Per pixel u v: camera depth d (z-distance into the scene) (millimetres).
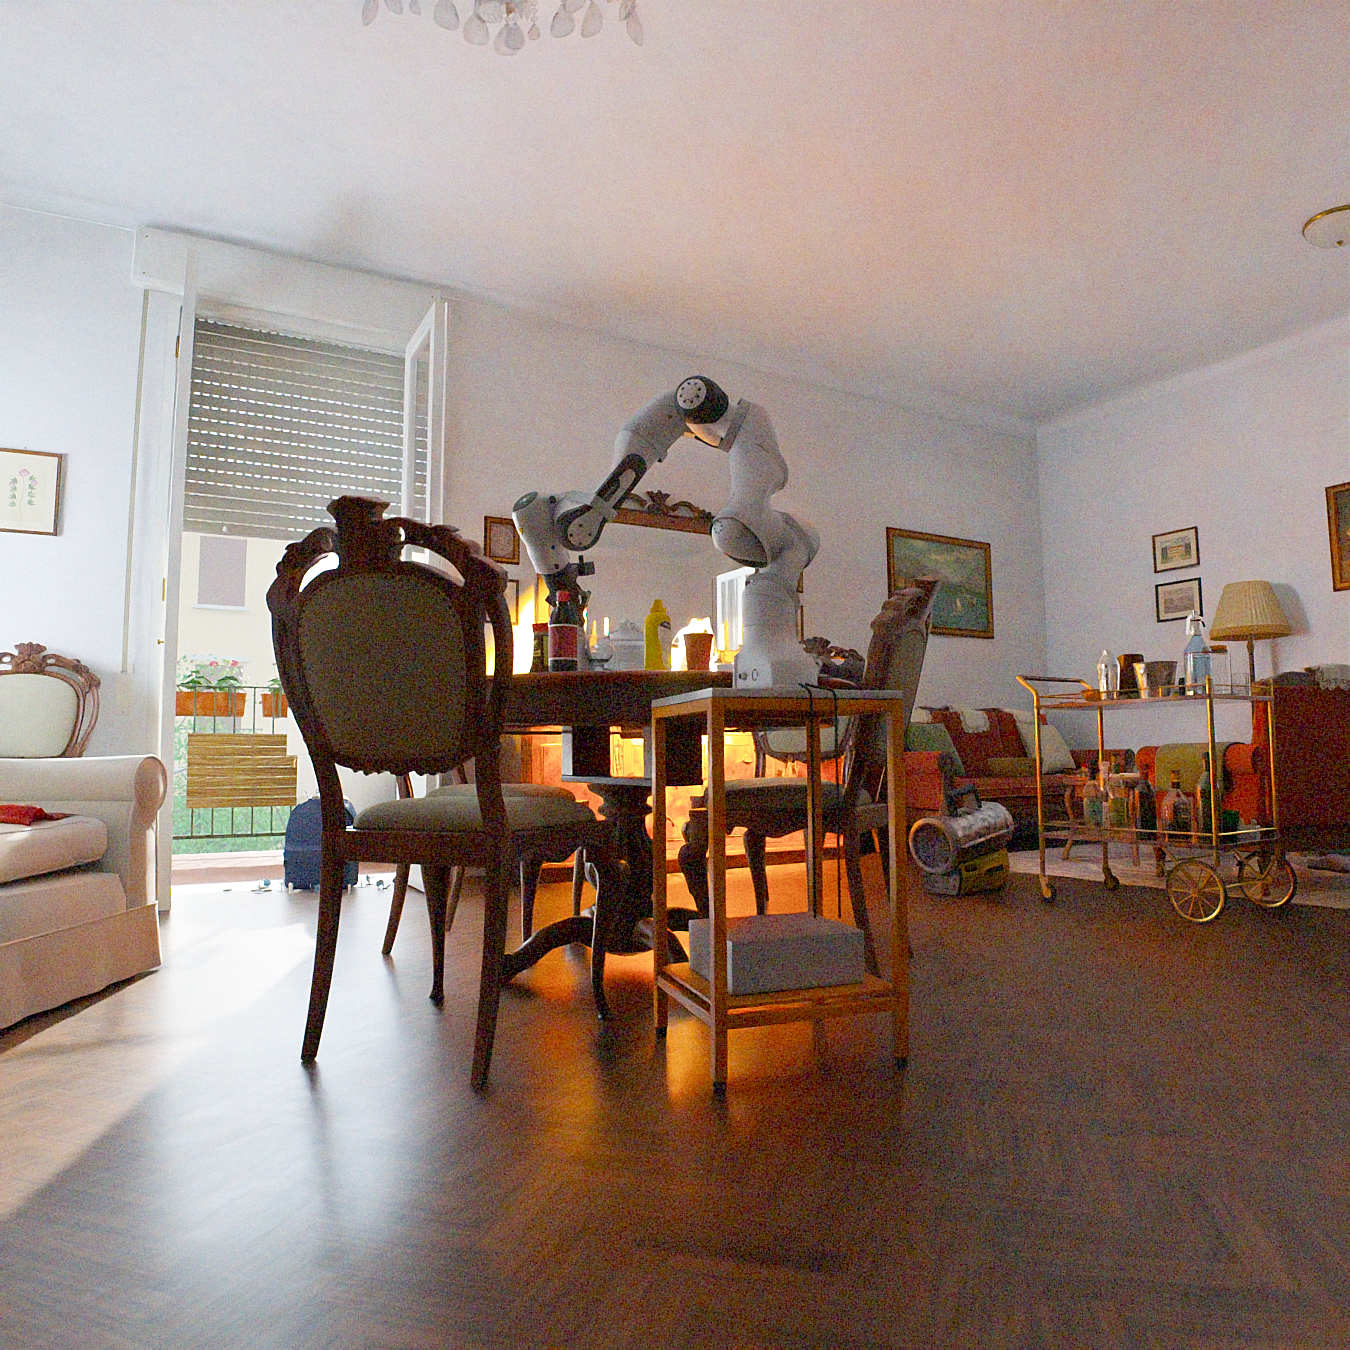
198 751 5514
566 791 3039
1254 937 2794
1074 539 6713
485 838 1729
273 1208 1167
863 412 6148
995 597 6659
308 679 1797
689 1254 1065
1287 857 4771
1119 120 3522
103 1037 1884
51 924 2074
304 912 3500
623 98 3431
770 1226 1129
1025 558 6858
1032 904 3539
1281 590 5407
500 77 3304
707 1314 943
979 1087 1599
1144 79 3285
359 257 4488
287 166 3784
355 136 3610
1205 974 2353
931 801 5233
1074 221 4247
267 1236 1095
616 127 3600
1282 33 3016
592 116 3532
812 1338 898
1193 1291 948
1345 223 4052
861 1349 878
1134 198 4047
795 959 1729
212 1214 1145
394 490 4710
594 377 5152
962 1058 1757
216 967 2557
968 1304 948
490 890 1708
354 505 1649
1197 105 3413
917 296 5001
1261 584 5255
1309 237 4207
